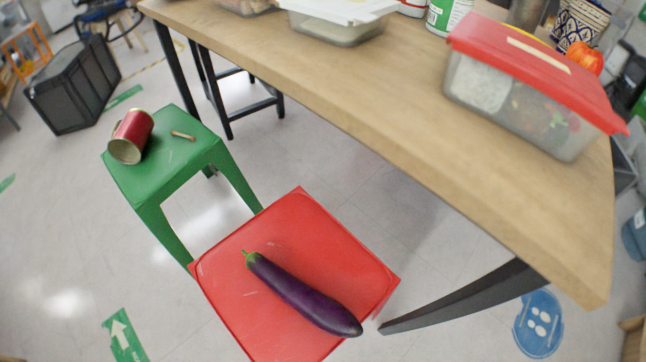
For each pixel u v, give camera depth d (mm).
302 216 478
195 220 954
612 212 150
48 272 743
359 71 257
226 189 1047
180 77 723
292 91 254
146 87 1552
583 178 174
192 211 978
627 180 530
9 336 518
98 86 1357
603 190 165
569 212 153
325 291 393
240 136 1237
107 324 669
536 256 143
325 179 1084
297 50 285
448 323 722
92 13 1321
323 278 406
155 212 527
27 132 1327
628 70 1327
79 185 1036
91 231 889
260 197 1026
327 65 263
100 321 670
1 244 769
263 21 349
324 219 475
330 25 309
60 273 752
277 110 1276
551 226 147
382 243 910
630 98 1374
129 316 702
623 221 899
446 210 992
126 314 704
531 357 604
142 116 552
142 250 861
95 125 1323
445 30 319
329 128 1273
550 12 1973
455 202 180
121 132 496
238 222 956
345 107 219
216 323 724
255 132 1254
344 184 1069
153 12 450
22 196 969
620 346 520
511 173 177
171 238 596
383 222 963
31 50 2420
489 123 213
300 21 346
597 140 210
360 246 444
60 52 1221
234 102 1406
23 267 727
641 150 1069
